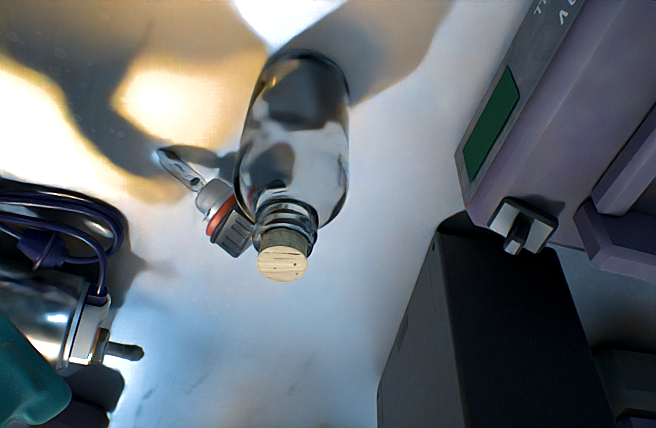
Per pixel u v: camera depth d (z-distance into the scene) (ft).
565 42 0.630
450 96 0.837
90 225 1.024
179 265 1.080
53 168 0.947
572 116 0.662
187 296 1.134
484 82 0.821
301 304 1.136
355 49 0.797
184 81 0.838
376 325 1.168
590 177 0.715
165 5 0.768
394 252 1.038
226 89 0.844
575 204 0.743
